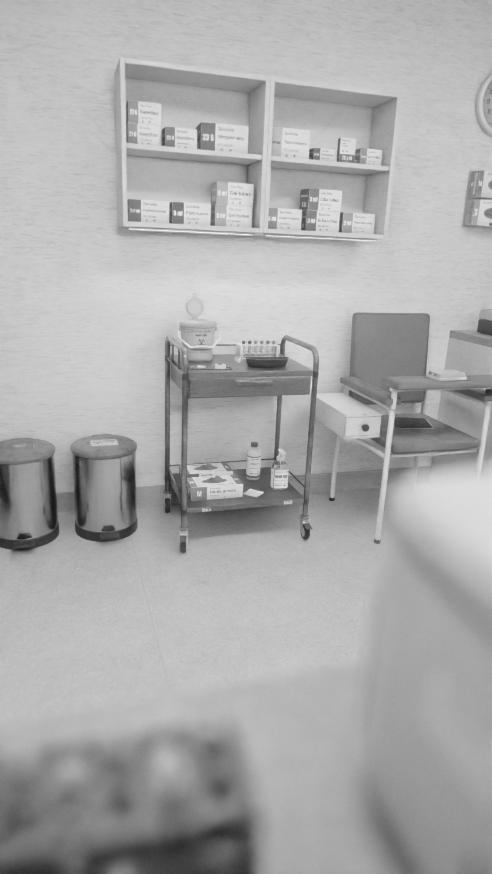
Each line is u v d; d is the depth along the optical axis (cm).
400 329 309.3
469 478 38.7
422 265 315.9
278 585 243.7
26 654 197.0
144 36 248.9
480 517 33.0
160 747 47.9
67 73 244.9
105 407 290.0
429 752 34.9
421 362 316.8
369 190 288.3
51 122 248.4
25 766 36.3
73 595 230.9
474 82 294.8
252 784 37.3
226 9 254.5
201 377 247.7
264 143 250.9
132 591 235.2
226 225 261.9
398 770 38.4
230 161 262.8
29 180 252.3
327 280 303.3
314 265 299.0
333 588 243.2
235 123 265.9
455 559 31.8
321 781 45.4
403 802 38.0
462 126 299.7
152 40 250.1
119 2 242.8
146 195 264.2
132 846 39.5
